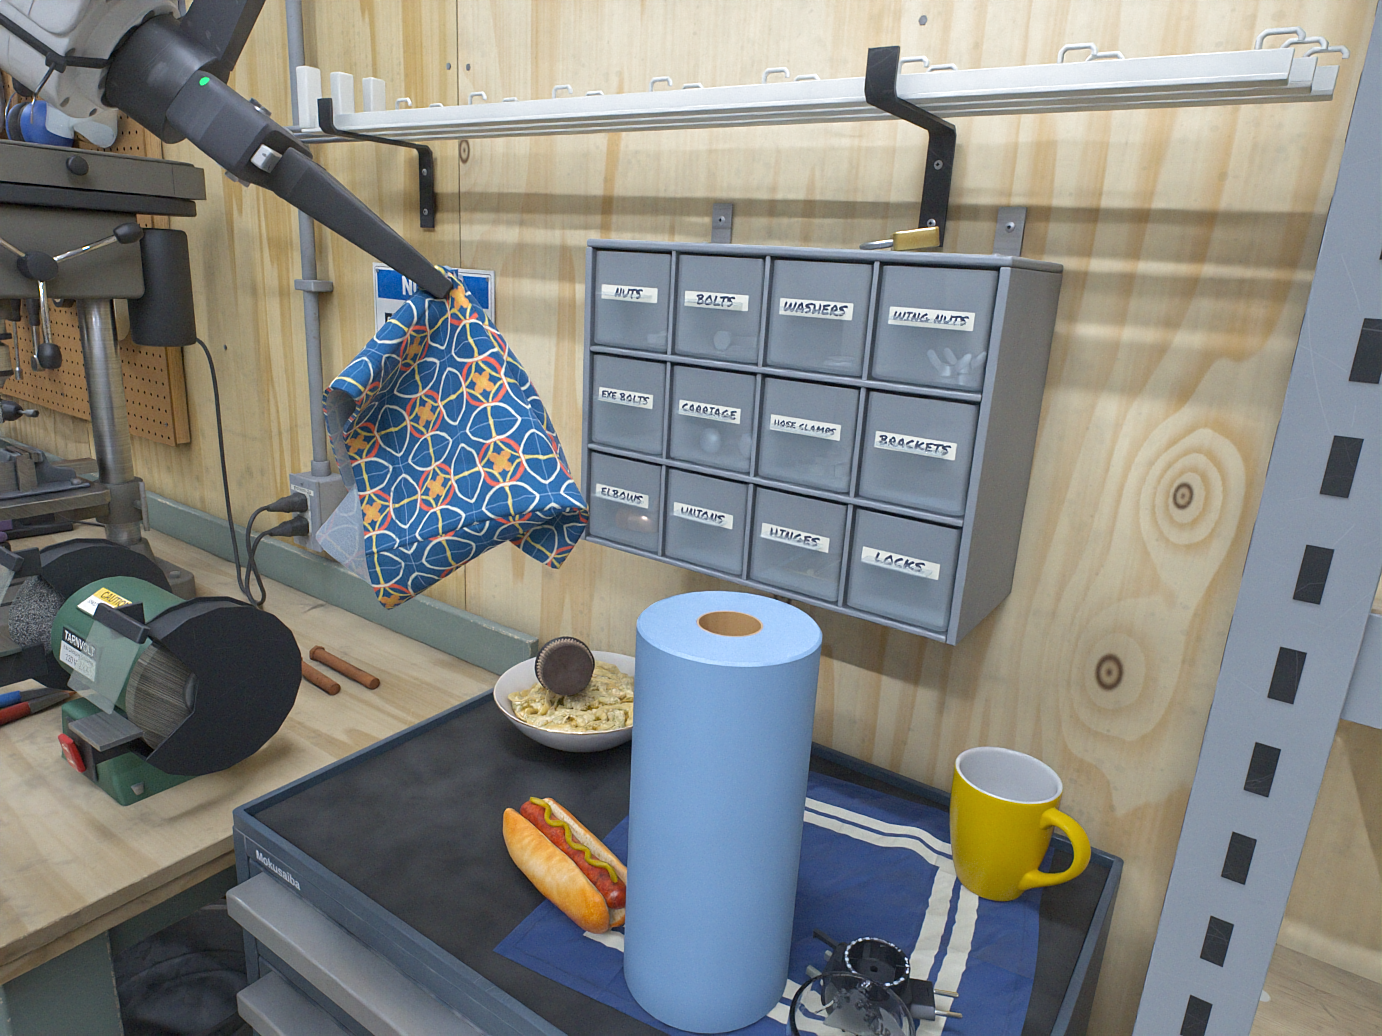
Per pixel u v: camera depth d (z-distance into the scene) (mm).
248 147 403
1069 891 771
